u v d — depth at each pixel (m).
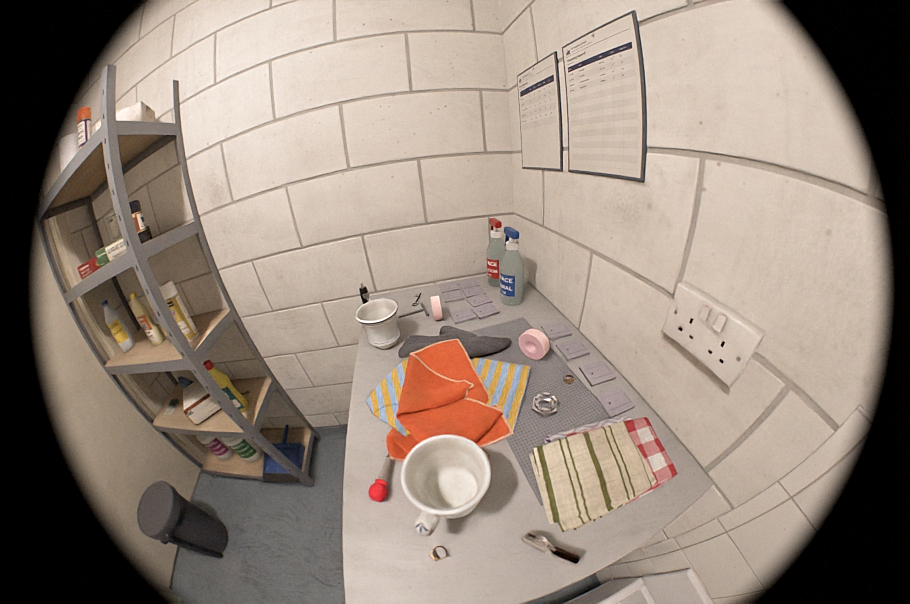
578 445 0.324
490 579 0.182
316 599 0.422
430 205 0.814
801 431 0.091
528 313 0.713
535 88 0.529
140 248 0.338
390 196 0.770
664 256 0.324
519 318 0.692
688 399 0.288
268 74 0.473
